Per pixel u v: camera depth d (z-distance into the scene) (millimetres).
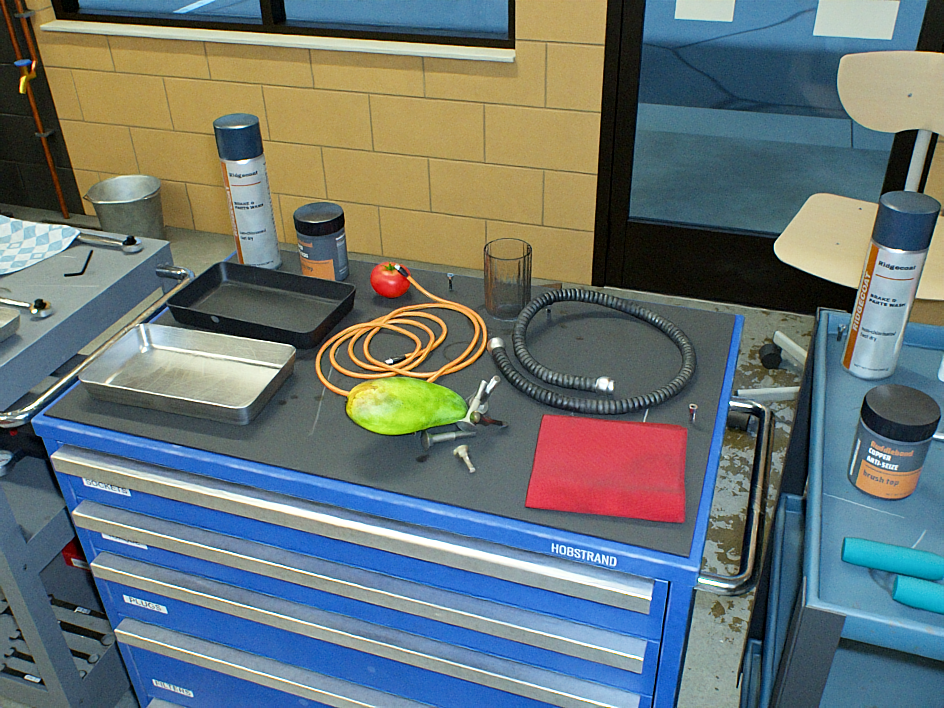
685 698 1759
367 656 1145
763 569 1488
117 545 1199
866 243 2164
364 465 1012
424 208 3184
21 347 1277
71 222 3686
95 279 1441
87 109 3444
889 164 2593
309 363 1187
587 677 1023
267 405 1112
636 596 891
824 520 949
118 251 1522
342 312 1260
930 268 2051
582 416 1076
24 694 1540
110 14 3274
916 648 805
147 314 1396
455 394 1053
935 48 2398
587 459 1002
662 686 989
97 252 1521
